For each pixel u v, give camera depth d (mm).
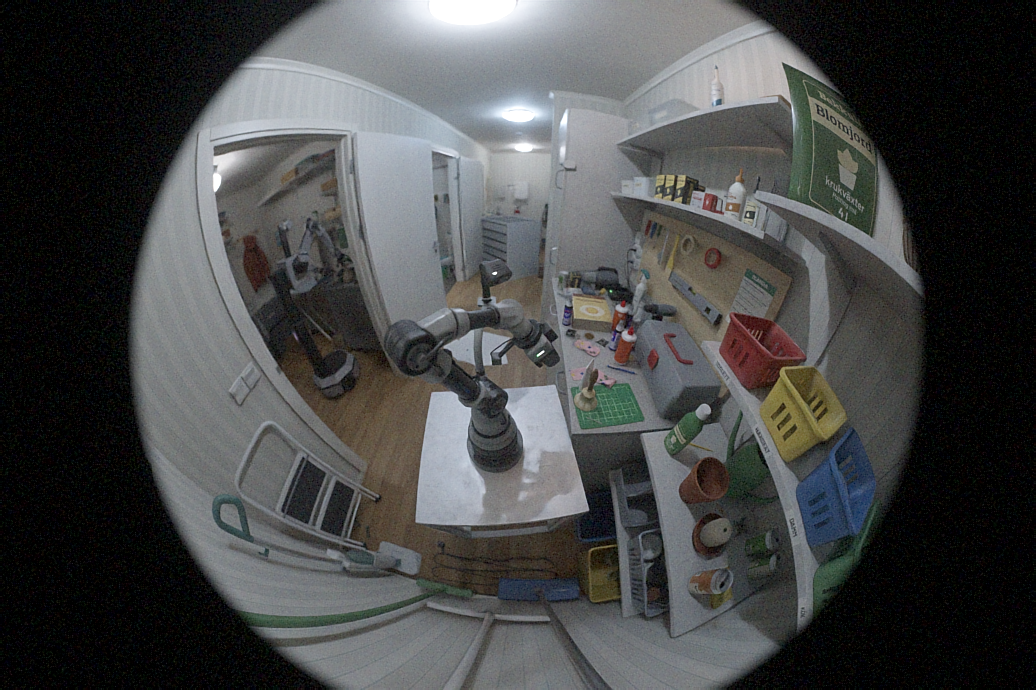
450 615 362
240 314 382
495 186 4908
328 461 865
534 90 1092
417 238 1671
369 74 441
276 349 1928
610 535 879
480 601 587
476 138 2750
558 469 628
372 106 719
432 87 869
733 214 377
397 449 1383
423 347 276
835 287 173
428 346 282
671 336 777
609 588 642
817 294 238
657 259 1105
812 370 192
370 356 2144
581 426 670
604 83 832
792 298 332
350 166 819
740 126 235
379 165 986
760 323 319
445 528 580
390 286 1473
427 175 1523
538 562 874
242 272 1228
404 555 784
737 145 354
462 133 2334
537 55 583
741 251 503
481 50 508
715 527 291
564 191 1215
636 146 875
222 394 279
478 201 3408
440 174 3120
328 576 274
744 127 227
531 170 4632
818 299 237
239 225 956
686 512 394
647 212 1202
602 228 1349
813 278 245
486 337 2478
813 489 77
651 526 600
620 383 819
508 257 3445
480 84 951
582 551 919
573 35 364
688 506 406
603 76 738
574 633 273
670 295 998
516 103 1383
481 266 681
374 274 1303
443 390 1870
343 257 1391
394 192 1228
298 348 2105
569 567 842
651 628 198
